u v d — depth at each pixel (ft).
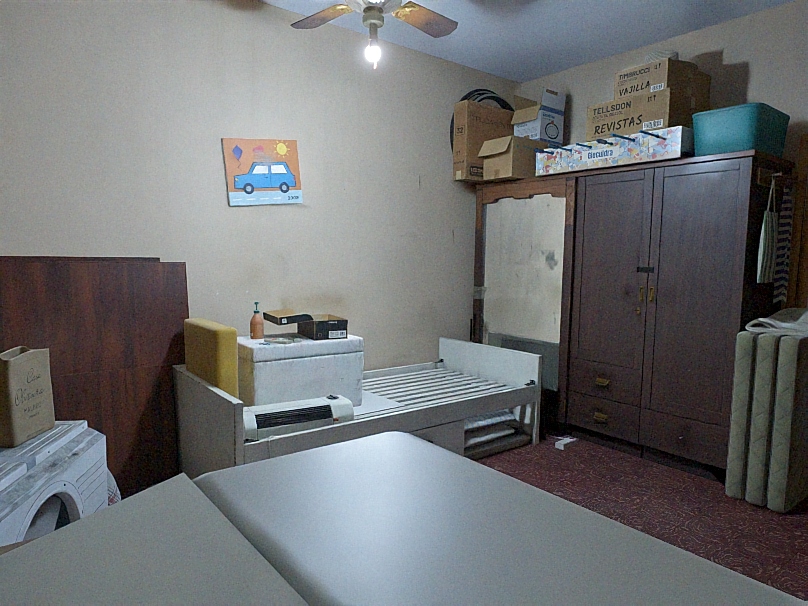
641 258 10.343
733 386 8.842
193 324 8.904
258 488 0.588
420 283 13.170
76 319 8.571
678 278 9.838
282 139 10.709
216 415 7.861
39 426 5.825
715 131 9.282
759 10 10.243
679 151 9.548
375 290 12.376
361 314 12.197
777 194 9.575
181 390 9.174
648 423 10.378
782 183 9.496
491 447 10.708
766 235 8.793
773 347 8.383
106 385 8.775
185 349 9.315
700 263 9.529
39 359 5.874
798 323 9.110
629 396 10.658
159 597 0.421
